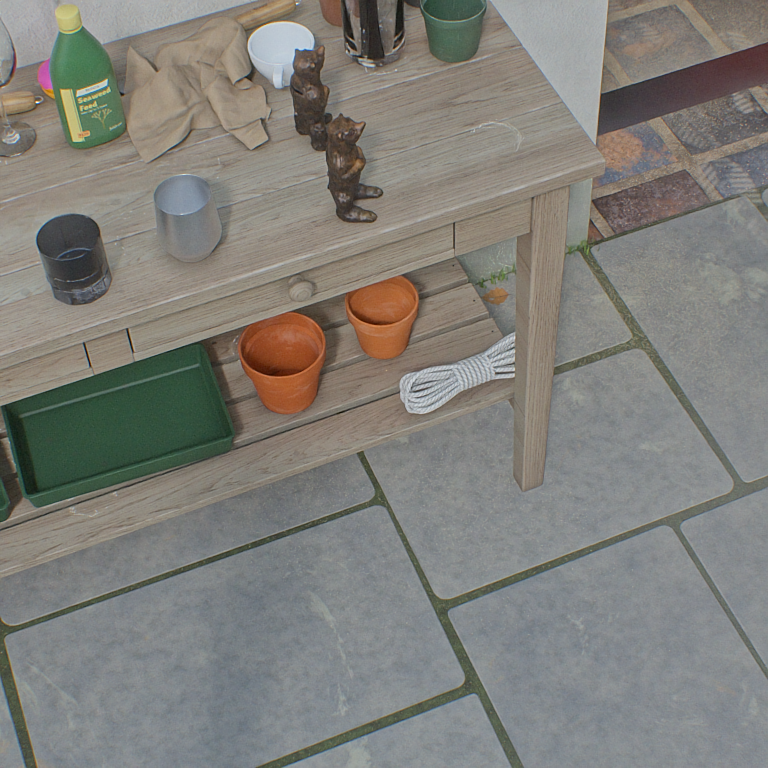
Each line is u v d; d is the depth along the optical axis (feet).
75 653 9.046
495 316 10.526
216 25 7.855
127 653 9.034
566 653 8.934
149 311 6.976
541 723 8.670
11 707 8.855
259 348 9.059
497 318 10.515
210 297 7.063
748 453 9.755
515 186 7.341
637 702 8.729
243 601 9.222
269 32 7.852
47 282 7.066
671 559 9.297
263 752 8.621
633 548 9.354
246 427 9.030
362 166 7.033
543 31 9.246
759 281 10.638
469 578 9.265
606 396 10.072
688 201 11.152
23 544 8.584
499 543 9.409
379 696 8.808
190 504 8.710
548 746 8.584
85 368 7.285
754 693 8.738
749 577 9.202
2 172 7.522
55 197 7.403
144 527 9.570
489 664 8.908
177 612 9.191
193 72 7.847
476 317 9.504
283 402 8.946
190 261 7.085
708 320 10.439
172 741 8.681
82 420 9.091
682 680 8.803
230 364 9.326
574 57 9.522
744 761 8.490
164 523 9.583
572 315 10.508
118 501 8.739
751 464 9.702
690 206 11.120
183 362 9.272
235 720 8.747
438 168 7.434
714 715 8.664
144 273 7.079
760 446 9.785
